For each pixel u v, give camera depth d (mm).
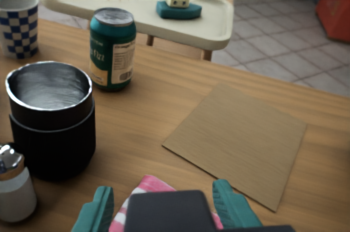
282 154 420
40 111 261
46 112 263
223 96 503
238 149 413
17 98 307
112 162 361
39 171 309
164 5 668
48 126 273
